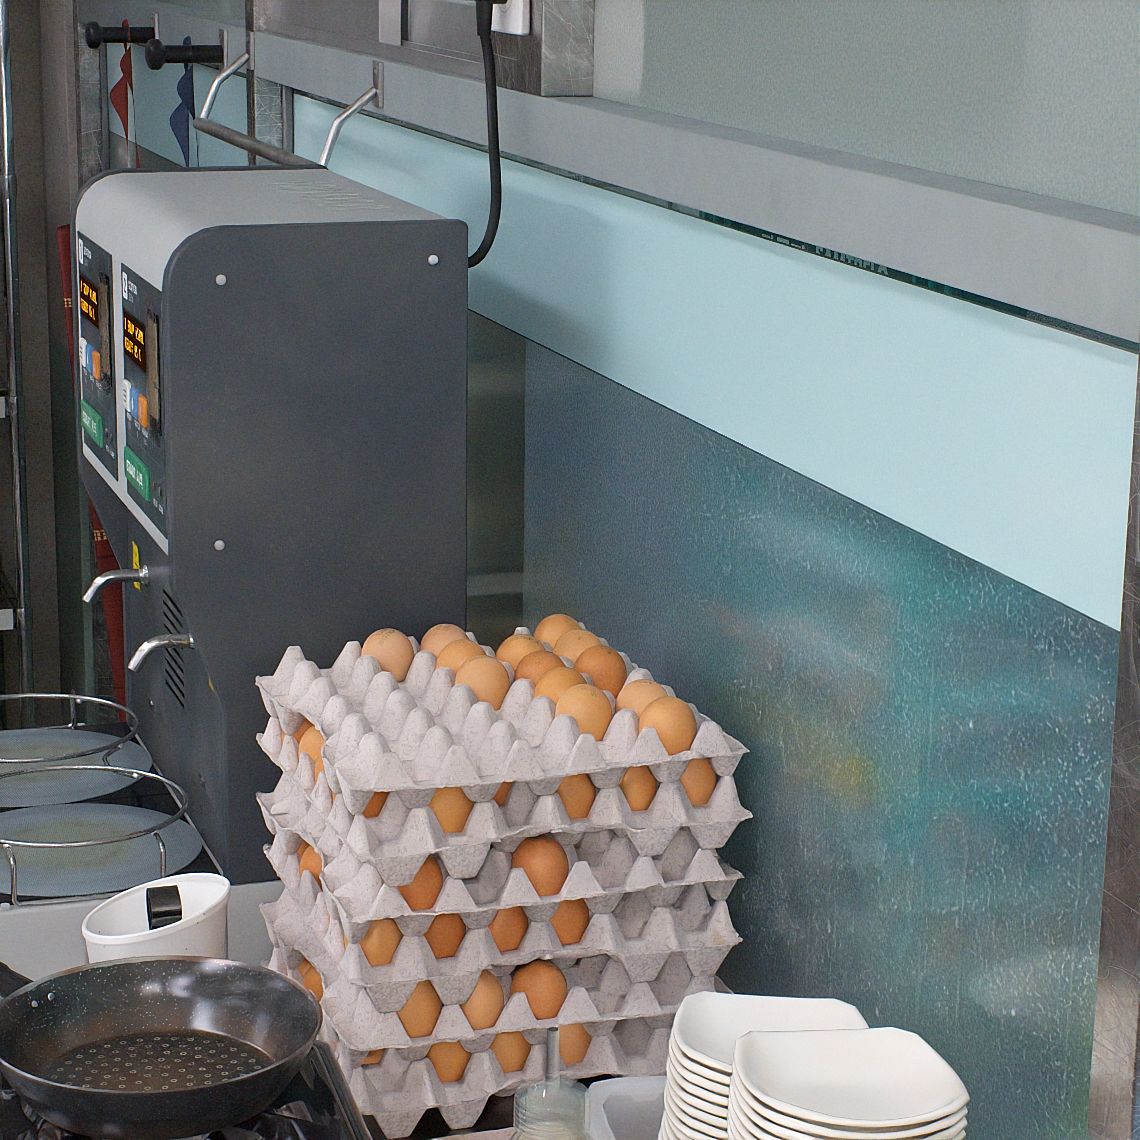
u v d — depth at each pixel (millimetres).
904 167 1757
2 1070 1769
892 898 2063
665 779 2067
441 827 2015
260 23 3347
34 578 5195
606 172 2180
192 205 2348
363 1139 1836
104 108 4653
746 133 1992
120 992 1919
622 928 2140
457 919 2058
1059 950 2049
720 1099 1736
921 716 1992
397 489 2273
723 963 3858
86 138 4668
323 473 2248
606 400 5501
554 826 2033
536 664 2172
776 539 2280
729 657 2410
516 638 2226
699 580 2442
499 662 2168
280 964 2269
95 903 2273
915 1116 1567
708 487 2397
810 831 2245
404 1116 2034
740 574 2369
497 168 2344
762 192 1883
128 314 2347
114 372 2441
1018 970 2026
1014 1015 2052
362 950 2036
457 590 2313
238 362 2201
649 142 2084
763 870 2358
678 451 5582
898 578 2042
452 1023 2037
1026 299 1536
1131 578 1446
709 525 2405
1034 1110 2043
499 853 2067
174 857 2360
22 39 4947
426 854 1985
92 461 2604
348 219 2263
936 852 1985
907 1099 1640
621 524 5578
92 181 2598
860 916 2125
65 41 4664
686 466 5596
